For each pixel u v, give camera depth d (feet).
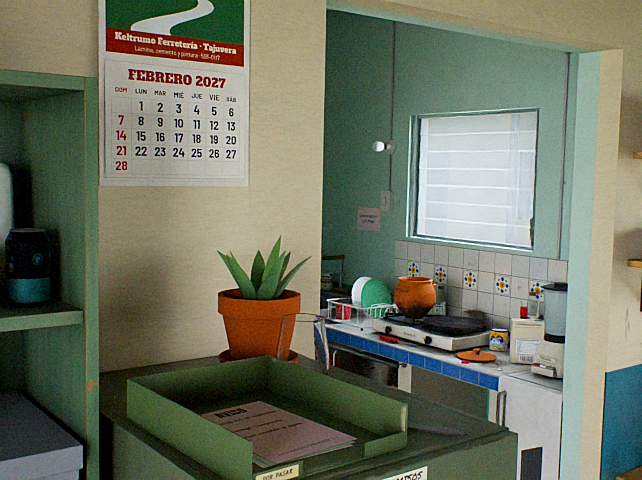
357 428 3.551
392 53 14.720
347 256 16.109
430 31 13.969
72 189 3.443
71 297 3.502
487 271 13.053
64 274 3.568
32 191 3.916
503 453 3.526
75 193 3.414
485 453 3.448
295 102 5.148
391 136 14.855
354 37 15.686
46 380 3.837
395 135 14.807
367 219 15.541
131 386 3.590
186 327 4.788
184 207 4.713
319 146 5.298
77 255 3.421
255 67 4.939
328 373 4.538
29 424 3.579
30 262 3.384
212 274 4.869
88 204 3.328
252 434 3.418
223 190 4.869
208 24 4.687
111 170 4.381
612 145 7.528
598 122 7.642
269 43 4.988
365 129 15.509
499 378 10.295
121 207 4.469
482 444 3.434
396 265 14.866
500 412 10.298
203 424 3.081
